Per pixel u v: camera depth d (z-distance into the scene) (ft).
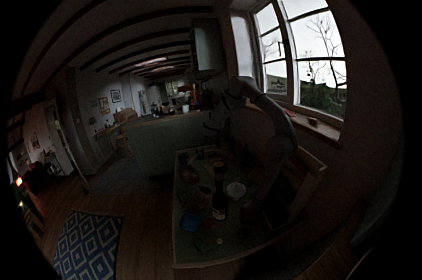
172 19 3.609
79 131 4.676
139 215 3.382
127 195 4.314
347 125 0.607
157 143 4.491
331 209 0.739
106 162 7.132
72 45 1.513
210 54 3.490
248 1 1.554
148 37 4.571
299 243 1.159
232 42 2.776
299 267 0.357
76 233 1.523
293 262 0.660
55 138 4.081
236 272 1.520
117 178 5.419
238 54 2.814
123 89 11.052
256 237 1.233
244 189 1.922
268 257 1.690
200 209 1.756
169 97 22.995
